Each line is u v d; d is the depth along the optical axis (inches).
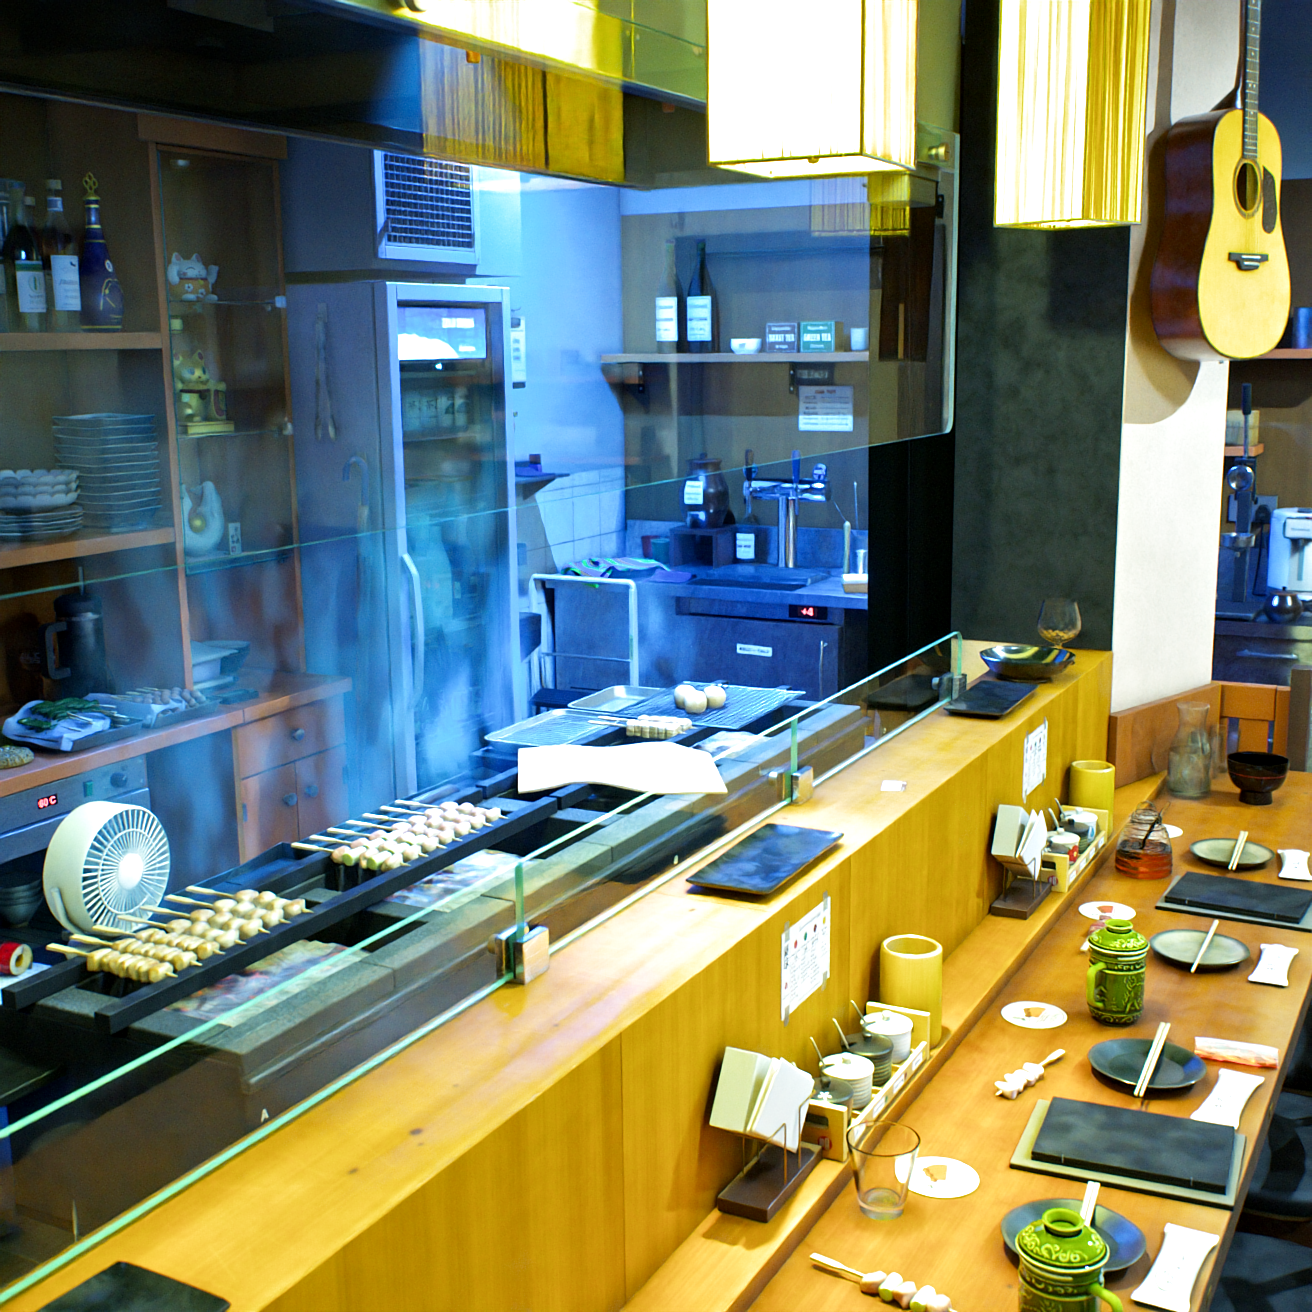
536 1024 63.21
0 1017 63.34
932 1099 84.33
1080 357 133.26
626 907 76.15
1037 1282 61.33
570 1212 60.14
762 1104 68.84
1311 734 186.91
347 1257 48.15
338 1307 47.96
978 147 134.11
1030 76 107.06
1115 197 107.70
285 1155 53.23
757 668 218.89
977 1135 80.47
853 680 218.51
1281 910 109.19
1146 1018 94.00
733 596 216.89
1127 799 134.48
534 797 93.78
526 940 66.99
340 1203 50.21
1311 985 100.36
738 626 219.10
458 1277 53.67
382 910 73.51
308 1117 55.83
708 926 73.55
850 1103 77.22
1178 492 140.23
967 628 141.94
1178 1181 74.81
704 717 112.98
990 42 132.15
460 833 80.49
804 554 237.38
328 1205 50.10
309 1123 55.40
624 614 228.06
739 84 68.43
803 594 212.04
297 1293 46.19
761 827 86.21
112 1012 59.47
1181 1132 78.98
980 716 113.62
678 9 76.34
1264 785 134.86
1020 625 139.66
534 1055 60.46
